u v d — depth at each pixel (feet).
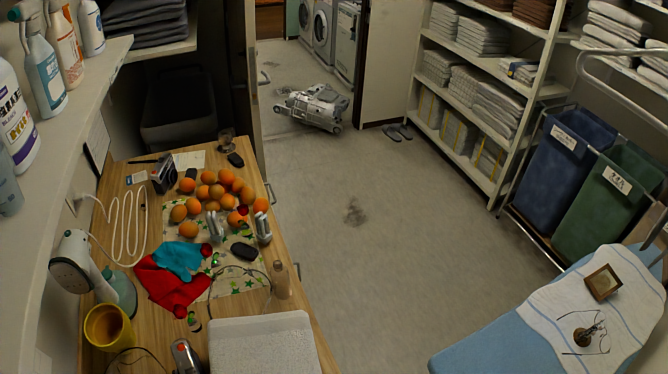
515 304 5.317
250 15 3.493
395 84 9.263
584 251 5.093
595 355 2.007
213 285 2.286
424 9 8.119
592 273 2.630
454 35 7.633
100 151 2.881
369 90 8.998
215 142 3.777
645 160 4.742
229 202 2.870
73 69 1.556
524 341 2.193
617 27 4.092
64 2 2.168
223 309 2.138
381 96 9.291
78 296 1.783
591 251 4.951
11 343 0.459
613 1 4.788
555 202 5.669
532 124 6.713
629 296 2.459
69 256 1.347
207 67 6.689
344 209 7.057
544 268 5.993
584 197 5.028
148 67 6.022
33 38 1.112
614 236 4.510
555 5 5.047
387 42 8.369
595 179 4.793
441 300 5.399
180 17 3.419
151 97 5.589
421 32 8.339
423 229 6.766
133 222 2.635
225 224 2.804
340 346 4.588
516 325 2.320
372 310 5.175
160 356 1.724
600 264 2.818
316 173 7.921
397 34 8.354
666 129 0.784
